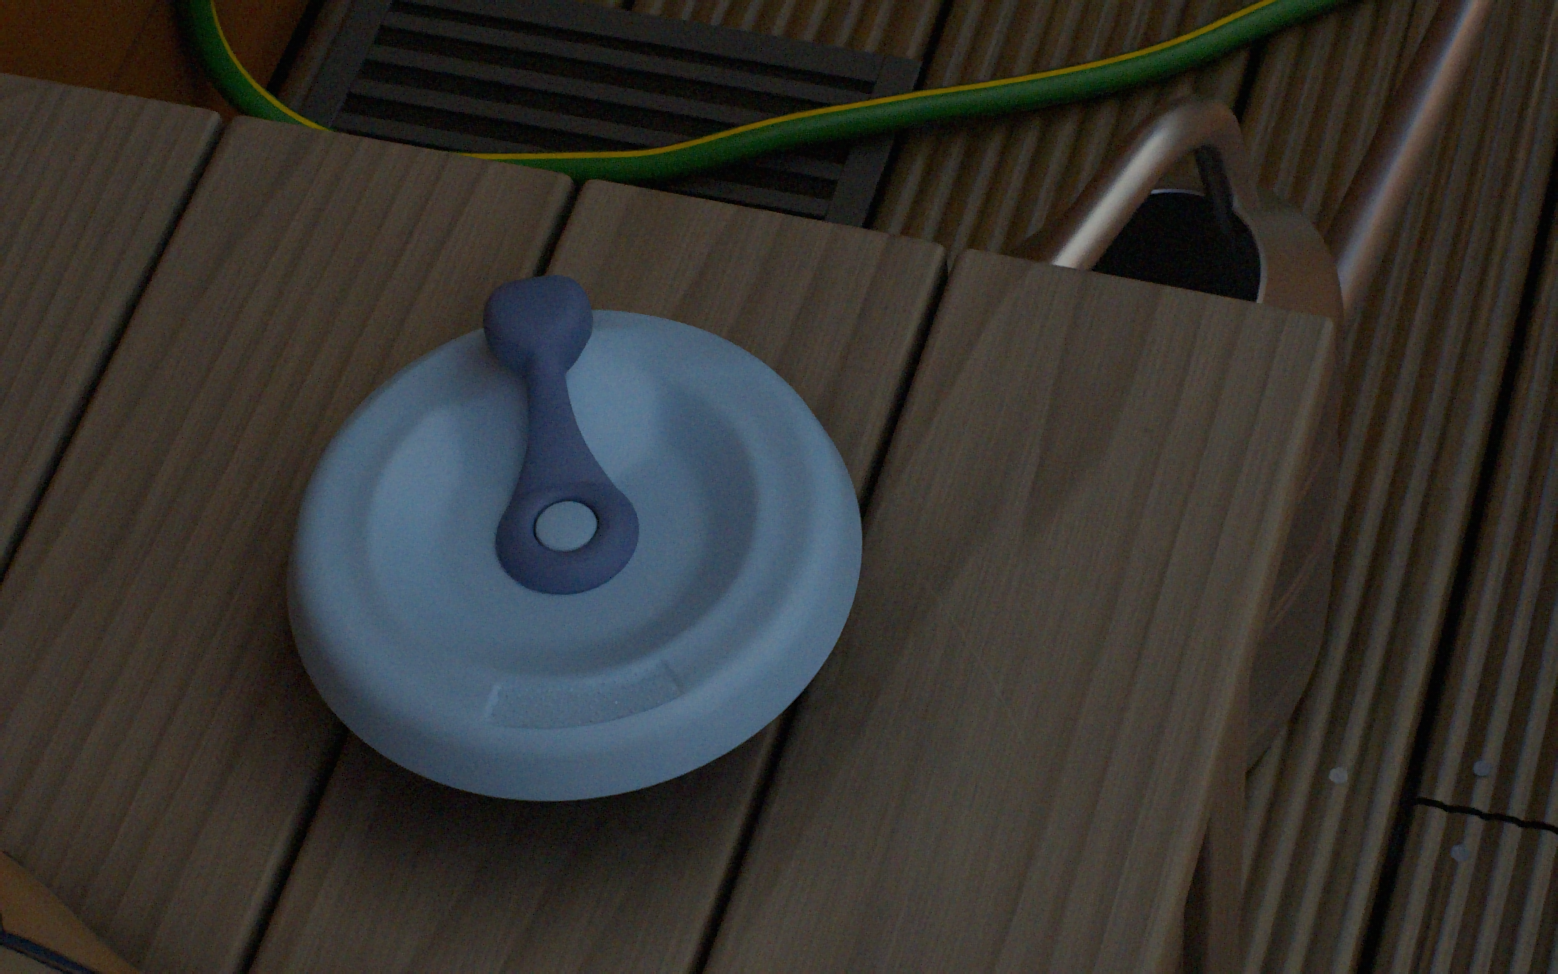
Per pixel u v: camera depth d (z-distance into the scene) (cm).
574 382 92.0
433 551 91.1
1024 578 94.4
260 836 91.9
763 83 178.7
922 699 92.6
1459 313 167.7
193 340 101.2
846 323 99.5
